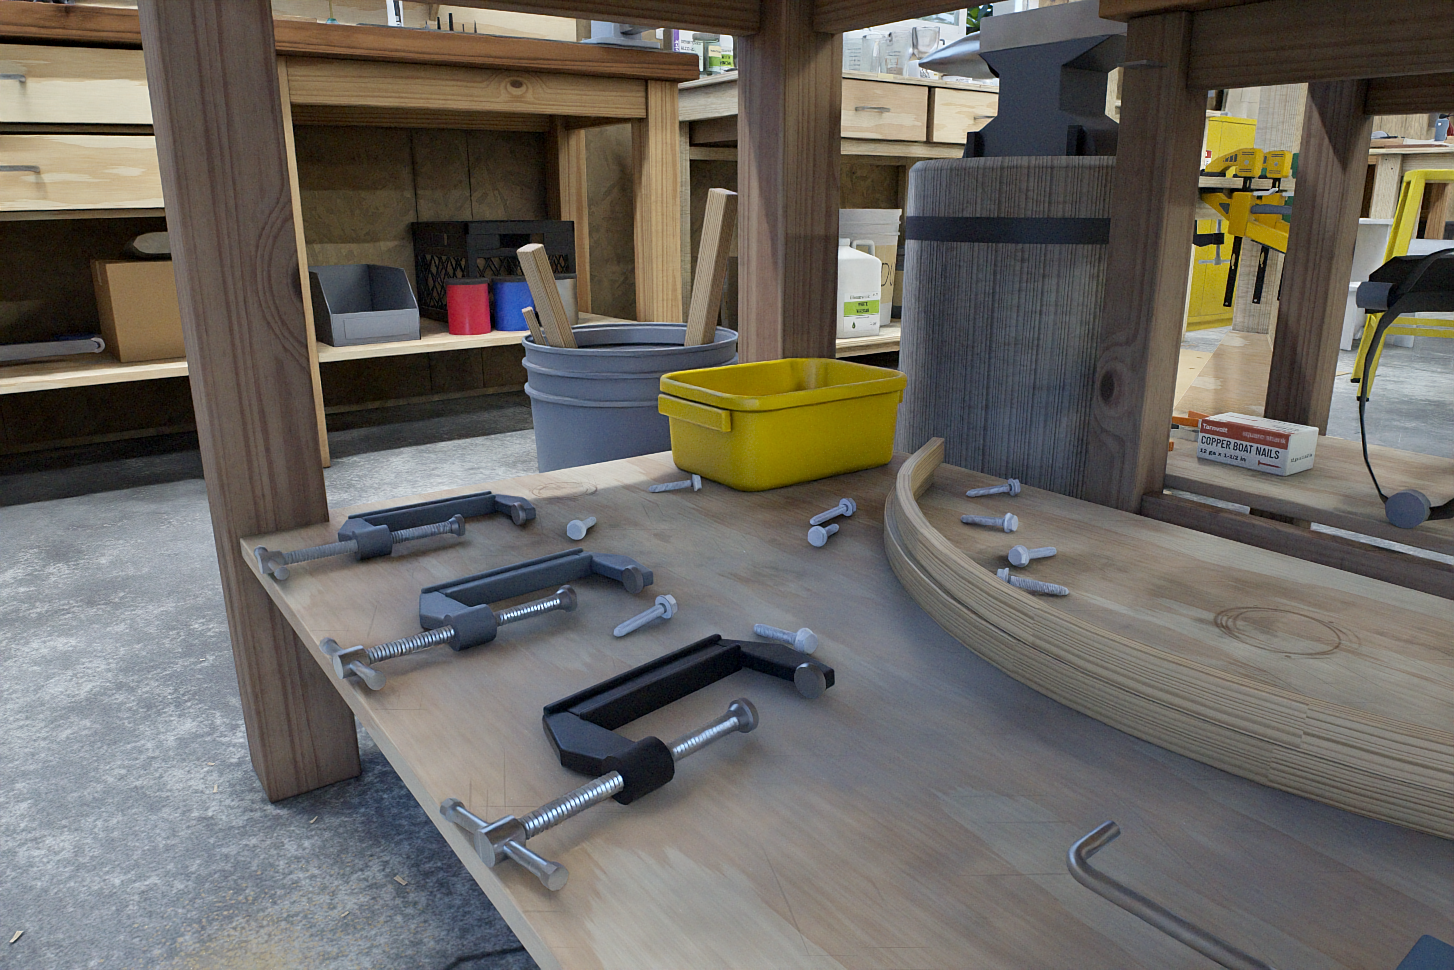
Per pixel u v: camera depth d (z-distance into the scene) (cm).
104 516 181.1
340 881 82.3
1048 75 121.9
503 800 47.7
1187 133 94.2
